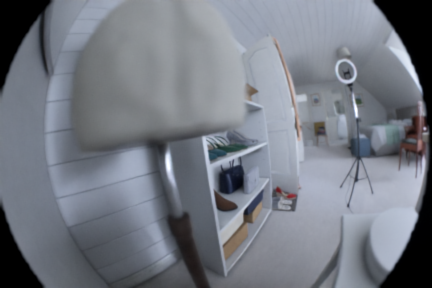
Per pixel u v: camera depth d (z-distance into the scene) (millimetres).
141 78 61
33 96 120
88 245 335
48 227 128
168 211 731
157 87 66
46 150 258
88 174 422
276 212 1120
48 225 133
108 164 503
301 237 697
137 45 56
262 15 1107
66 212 299
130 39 54
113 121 65
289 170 1397
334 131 4287
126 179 567
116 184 523
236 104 103
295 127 1266
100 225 420
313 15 832
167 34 61
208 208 521
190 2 68
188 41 67
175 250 716
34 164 148
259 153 1147
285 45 1777
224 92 89
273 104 1448
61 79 286
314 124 3913
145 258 553
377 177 809
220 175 972
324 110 3625
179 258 715
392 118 1368
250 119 1153
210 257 585
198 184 535
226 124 100
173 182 227
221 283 497
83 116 64
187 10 66
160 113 71
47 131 262
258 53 1424
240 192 940
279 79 1280
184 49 65
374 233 68
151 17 55
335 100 4589
